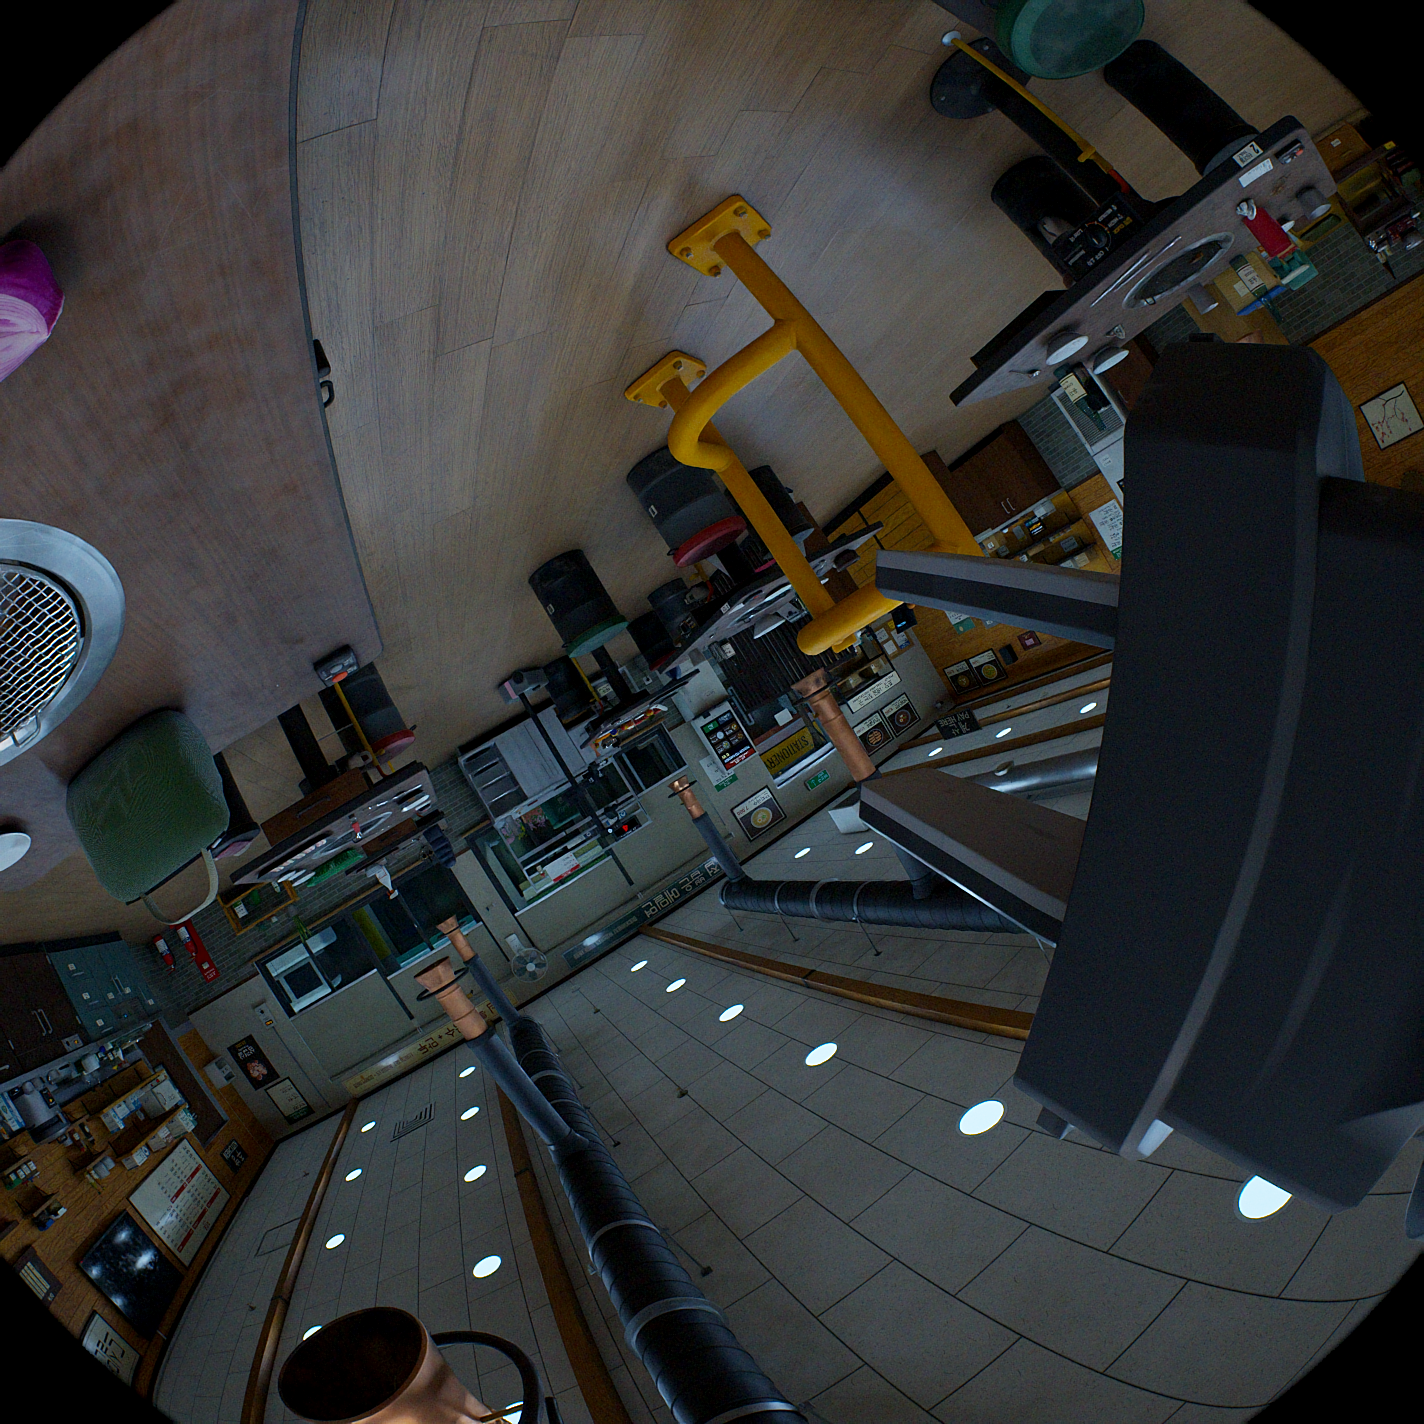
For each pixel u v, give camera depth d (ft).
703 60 2.846
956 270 7.769
